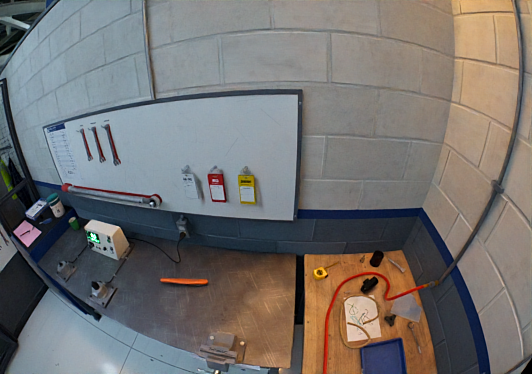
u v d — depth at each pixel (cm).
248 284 96.2
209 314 81.0
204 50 70.5
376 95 67.8
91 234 108.3
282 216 98.0
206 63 72.9
